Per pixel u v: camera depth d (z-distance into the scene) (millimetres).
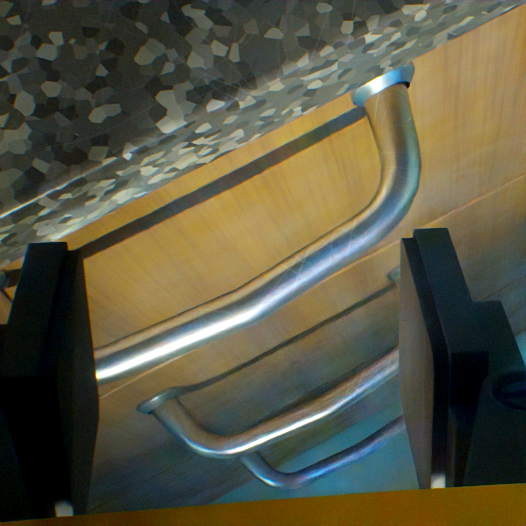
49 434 168
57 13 295
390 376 613
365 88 378
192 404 660
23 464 160
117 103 292
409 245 202
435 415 179
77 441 182
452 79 419
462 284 190
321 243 371
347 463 844
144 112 292
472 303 185
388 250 580
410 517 135
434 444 181
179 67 294
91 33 295
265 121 313
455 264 195
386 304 684
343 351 740
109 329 472
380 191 376
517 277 814
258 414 781
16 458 152
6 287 374
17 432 166
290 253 504
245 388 692
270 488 1122
